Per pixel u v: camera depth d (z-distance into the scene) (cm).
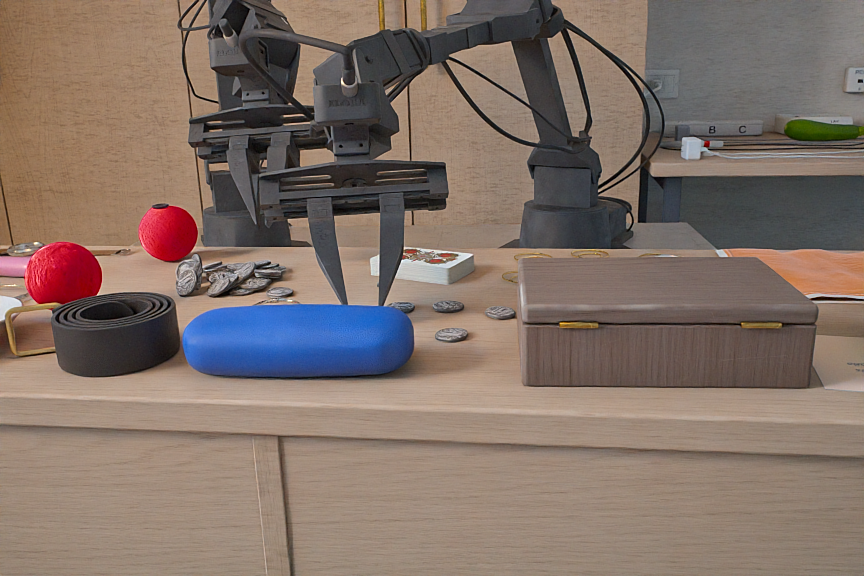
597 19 153.3
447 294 69.6
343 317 52.3
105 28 166.3
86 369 53.1
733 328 47.9
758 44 204.1
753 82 206.9
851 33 200.6
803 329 47.6
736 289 50.5
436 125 163.3
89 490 53.3
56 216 180.5
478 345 57.3
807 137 181.6
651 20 205.7
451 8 156.2
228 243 114.8
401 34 72.9
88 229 180.4
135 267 81.5
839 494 46.4
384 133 66.0
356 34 160.0
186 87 167.8
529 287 52.1
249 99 77.1
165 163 173.3
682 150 163.8
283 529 51.9
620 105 157.5
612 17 152.9
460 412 47.3
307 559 52.6
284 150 76.1
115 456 52.2
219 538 53.0
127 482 52.7
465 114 161.9
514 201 165.8
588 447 47.1
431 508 50.2
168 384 51.9
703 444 45.9
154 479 52.3
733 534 48.0
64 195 178.7
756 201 215.7
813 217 215.0
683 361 48.7
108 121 172.2
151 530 53.6
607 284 52.3
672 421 45.8
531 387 50.0
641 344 48.6
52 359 56.8
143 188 175.7
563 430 46.8
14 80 172.2
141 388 51.4
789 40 202.9
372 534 51.4
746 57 205.4
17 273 78.0
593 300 49.0
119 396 50.3
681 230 133.7
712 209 217.8
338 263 60.6
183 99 168.6
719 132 199.5
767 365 48.4
